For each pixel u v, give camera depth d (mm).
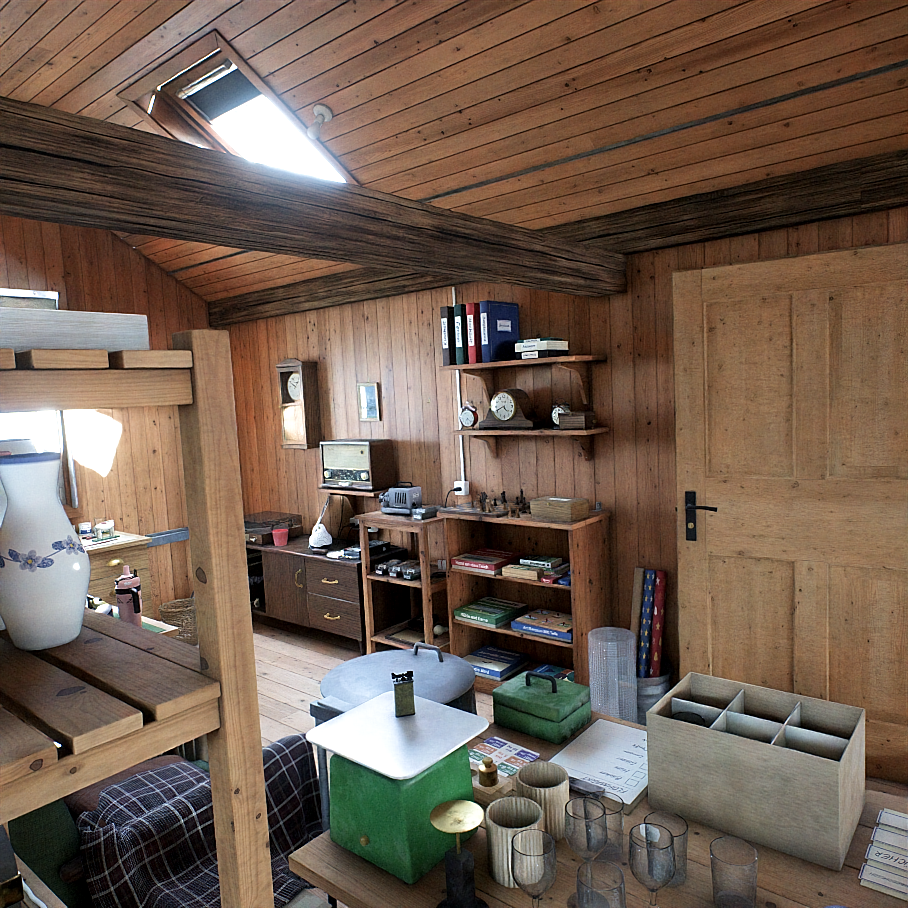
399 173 3428
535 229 3500
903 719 2662
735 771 1242
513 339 3623
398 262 2246
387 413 4360
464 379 3944
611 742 1593
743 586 2911
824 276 2636
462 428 3990
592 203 3218
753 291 2769
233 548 698
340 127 3264
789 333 2728
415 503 3874
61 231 4604
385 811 1179
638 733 1628
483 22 2560
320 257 2108
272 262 4574
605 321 3361
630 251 3196
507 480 3828
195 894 1575
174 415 5229
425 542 3686
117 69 3362
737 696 1413
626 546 3414
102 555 4232
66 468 4643
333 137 3338
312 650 4428
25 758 559
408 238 2150
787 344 2734
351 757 1177
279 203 1785
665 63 2486
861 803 1295
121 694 685
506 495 3843
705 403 2912
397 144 3251
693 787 1294
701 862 1191
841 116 2468
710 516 2947
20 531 791
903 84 2301
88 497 4772
